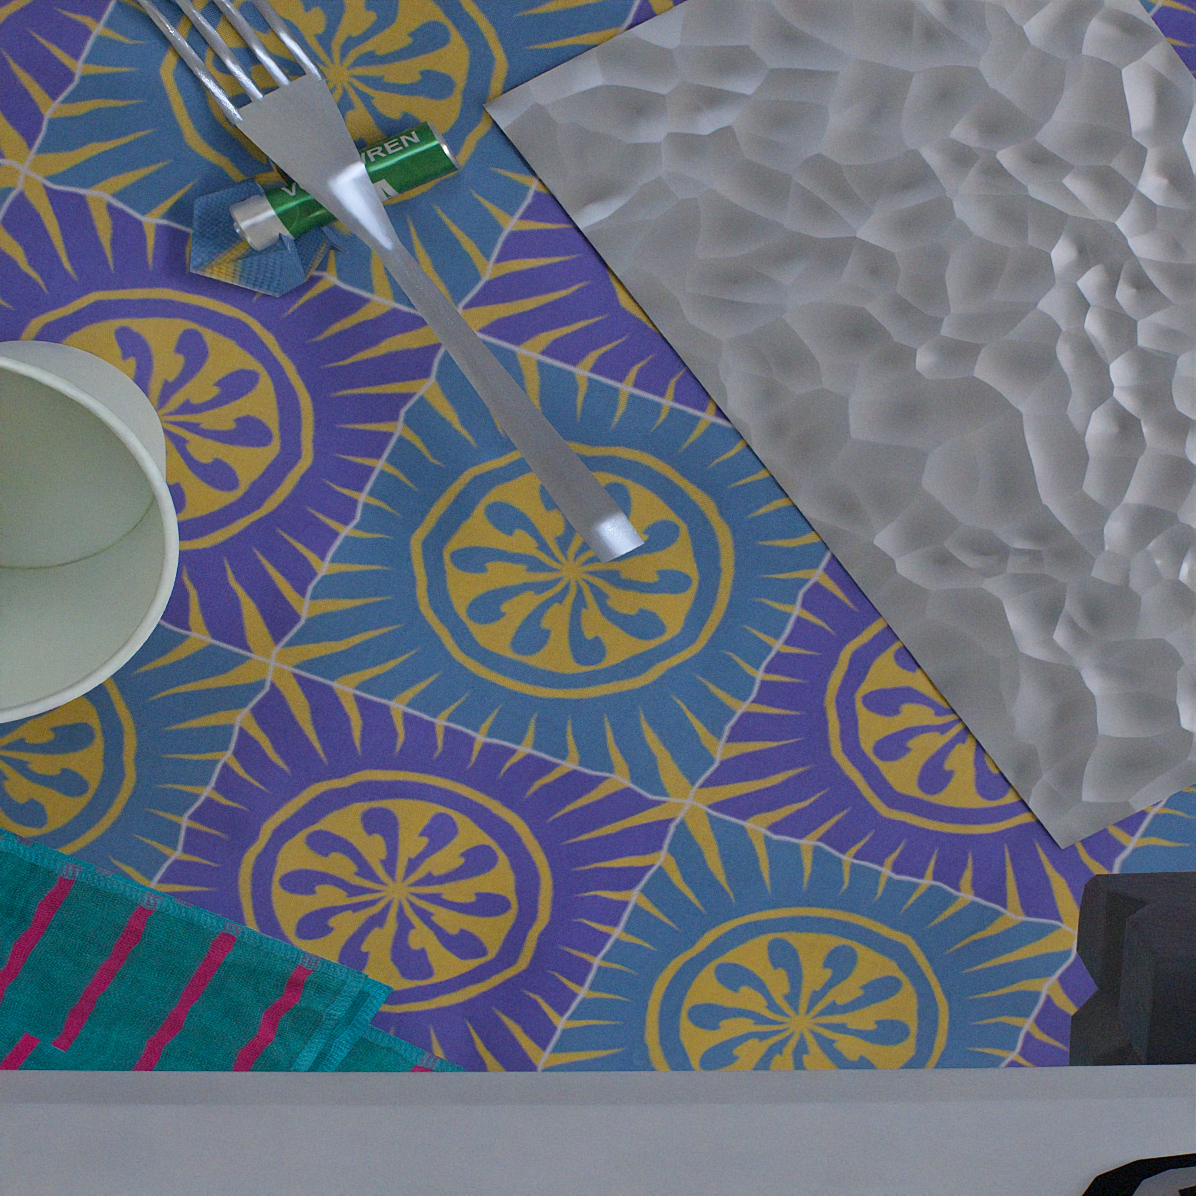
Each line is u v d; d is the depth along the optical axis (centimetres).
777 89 62.0
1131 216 63.1
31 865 66.2
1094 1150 8.5
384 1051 68.0
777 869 67.2
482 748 66.2
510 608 65.2
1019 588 65.4
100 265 62.7
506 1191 8.2
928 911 67.7
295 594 65.0
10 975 66.9
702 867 67.1
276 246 61.6
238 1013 67.3
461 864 66.9
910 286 63.3
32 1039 67.1
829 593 65.4
